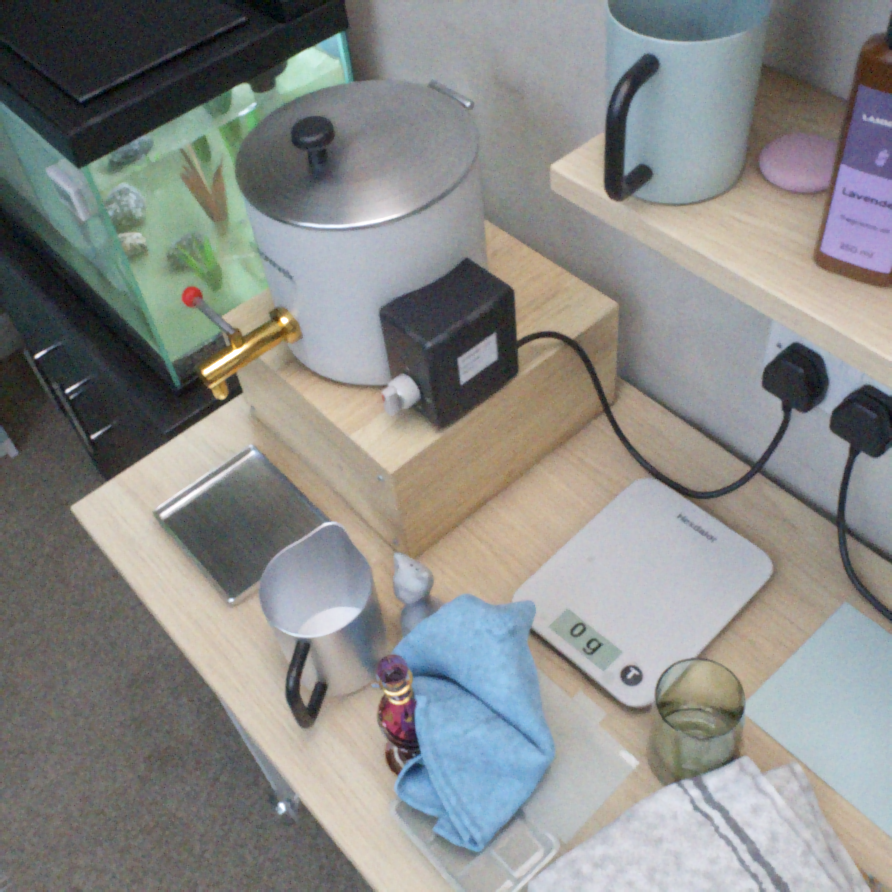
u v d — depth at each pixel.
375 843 0.770
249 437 1.042
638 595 0.862
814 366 0.817
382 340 0.832
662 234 0.608
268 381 0.944
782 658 0.832
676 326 0.957
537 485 0.968
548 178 0.980
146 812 1.606
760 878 0.694
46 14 1.016
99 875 1.549
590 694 0.830
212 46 0.954
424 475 0.860
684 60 0.542
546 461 0.985
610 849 0.712
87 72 0.933
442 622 0.756
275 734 0.834
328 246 0.759
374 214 0.744
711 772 0.730
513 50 0.911
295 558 0.833
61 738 1.701
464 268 0.812
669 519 0.908
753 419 0.947
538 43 0.880
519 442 0.937
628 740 0.802
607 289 1.009
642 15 0.609
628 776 0.784
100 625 1.835
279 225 0.763
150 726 1.699
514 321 0.816
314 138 0.752
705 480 0.953
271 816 1.583
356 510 0.961
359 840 0.773
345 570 0.866
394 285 0.791
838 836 0.739
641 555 0.887
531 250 0.977
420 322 0.778
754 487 0.942
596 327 0.915
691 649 0.826
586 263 1.012
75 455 2.101
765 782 0.728
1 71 0.966
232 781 1.625
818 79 0.681
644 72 0.537
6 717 1.735
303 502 0.980
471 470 0.907
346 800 0.793
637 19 0.609
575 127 0.906
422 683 0.756
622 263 0.966
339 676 0.821
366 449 0.841
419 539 0.914
